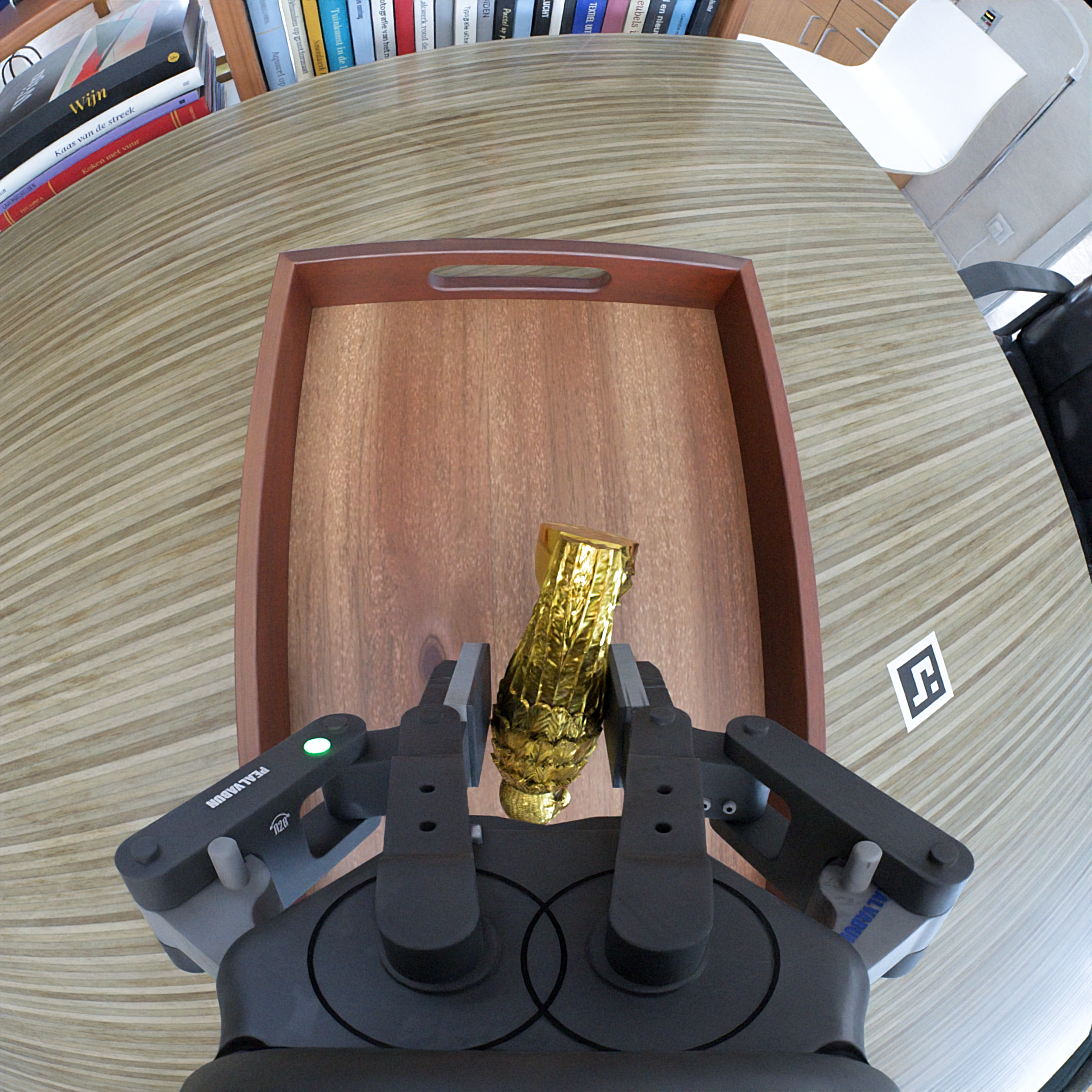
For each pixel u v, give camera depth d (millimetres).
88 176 320
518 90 365
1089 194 795
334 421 276
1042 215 1009
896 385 339
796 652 240
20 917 209
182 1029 213
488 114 355
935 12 613
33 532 264
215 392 293
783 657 252
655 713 111
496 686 259
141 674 258
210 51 423
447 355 289
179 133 334
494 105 358
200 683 262
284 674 245
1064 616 323
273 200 323
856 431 327
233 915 65
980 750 294
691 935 51
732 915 62
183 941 60
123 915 226
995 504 332
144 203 317
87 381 286
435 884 60
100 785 242
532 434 284
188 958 64
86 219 311
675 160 361
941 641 306
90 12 1603
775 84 409
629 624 270
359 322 288
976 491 331
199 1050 210
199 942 58
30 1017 185
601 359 296
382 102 351
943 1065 239
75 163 345
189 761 253
